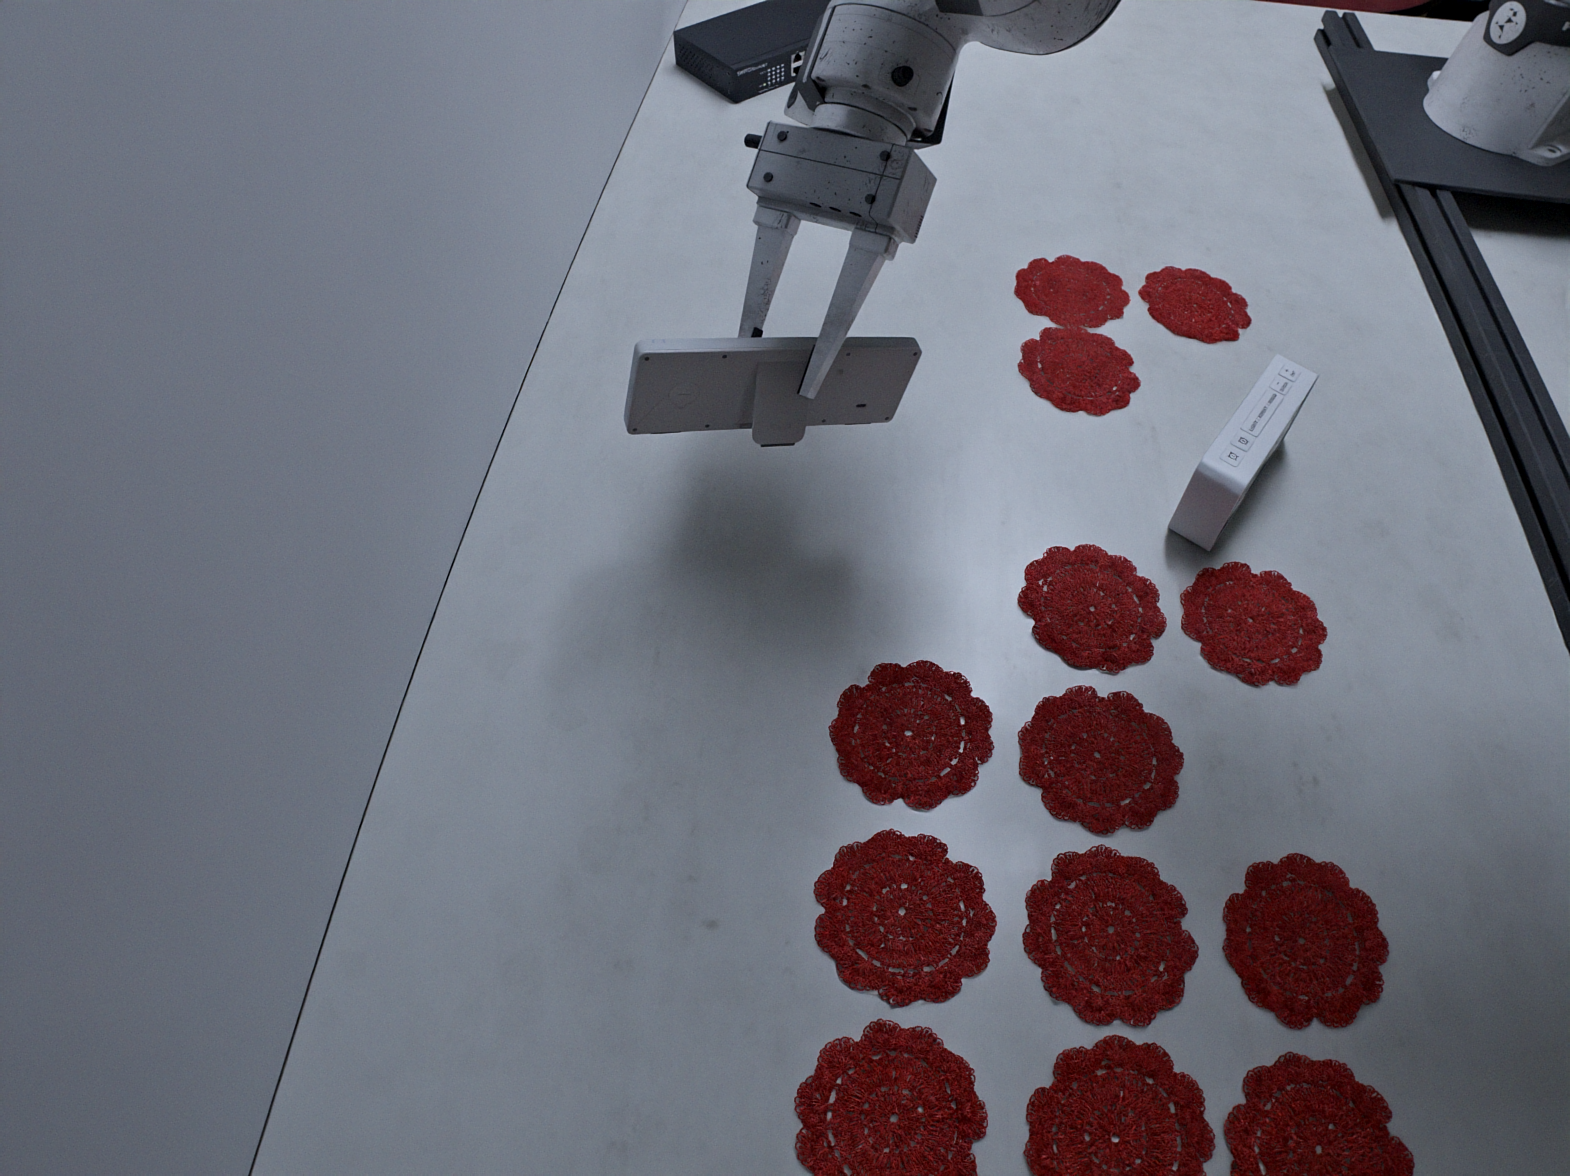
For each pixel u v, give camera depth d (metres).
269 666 0.484
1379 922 0.555
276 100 0.427
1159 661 0.658
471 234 0.671
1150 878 0.572
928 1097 0.510
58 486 0.331
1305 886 0.566
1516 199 0.972
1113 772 0.612
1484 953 0.542
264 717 0.483
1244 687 0.646
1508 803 0.595
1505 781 0.603
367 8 0.491
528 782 0.615
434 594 0.684
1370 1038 0.519
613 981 0.547
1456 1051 0.513
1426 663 0.654
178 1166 0.426
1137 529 0.721
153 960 0.404
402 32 0.531
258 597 0.469
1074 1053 0.519
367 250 0.533
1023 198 0.954
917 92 0.543
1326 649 0.662
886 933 0.559
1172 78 1.100
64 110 0.311
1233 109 1.062
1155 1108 0.502
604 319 0.855
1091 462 0.757
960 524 0.724
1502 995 0.528
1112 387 0.802
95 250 0.334
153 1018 0.405
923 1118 0.505
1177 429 0.777
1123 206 0.948
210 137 0.387
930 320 0.849
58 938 0.347
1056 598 0.684
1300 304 0.867
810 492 0.742
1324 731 0.627
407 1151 0.494
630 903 0.572
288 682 0.504
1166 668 0.655
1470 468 0.755
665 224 0.932
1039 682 0.651
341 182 0.495
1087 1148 0.492
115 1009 0.380
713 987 0.545
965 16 0.528
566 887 0.577
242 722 0.464
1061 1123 0.499
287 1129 0.499
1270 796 0.602
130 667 0.379
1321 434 0.775
